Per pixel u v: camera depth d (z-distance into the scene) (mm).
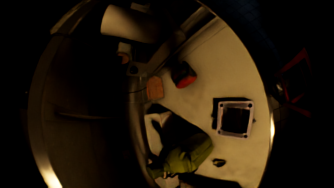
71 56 127
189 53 315
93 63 412
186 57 329
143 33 251
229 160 159
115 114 427
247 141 132
